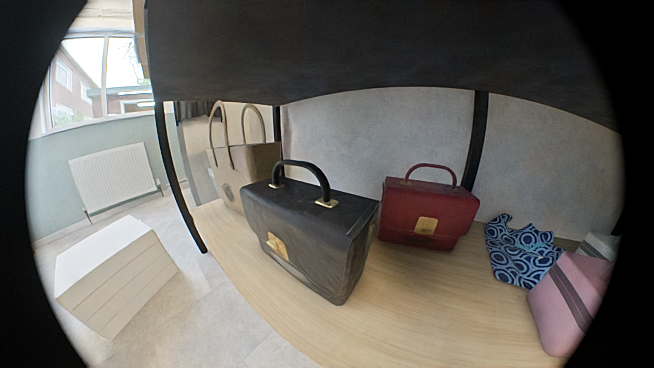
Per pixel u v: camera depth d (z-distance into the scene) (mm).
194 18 83
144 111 842
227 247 323
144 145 870
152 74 149
